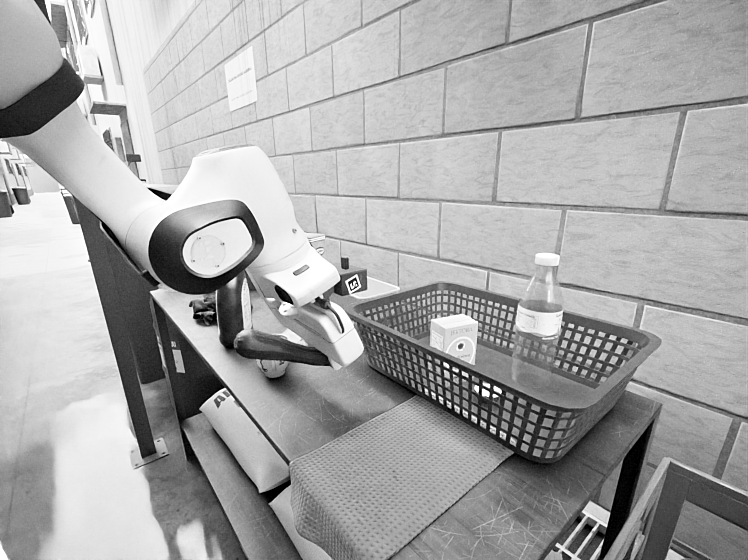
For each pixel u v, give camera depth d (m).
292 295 0.405
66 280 3.906
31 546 1.059
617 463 0.455
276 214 0.413
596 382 0.591
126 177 0.410
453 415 0.531
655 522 0.532
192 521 1.124
